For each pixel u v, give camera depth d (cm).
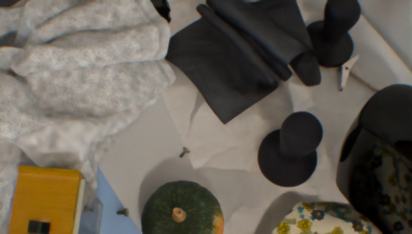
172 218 42.4
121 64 45.1
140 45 43.4
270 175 47.0
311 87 50.5
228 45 51.3
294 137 40.2
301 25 50.1
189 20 52.4
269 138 47.7
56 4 44.7
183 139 49.1
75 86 43.8
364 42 52.0
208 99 48.6
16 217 36.6
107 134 43.9
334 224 43.8
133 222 46.9
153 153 48.8
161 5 46.8
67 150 40.3
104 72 44.1
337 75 50.8
